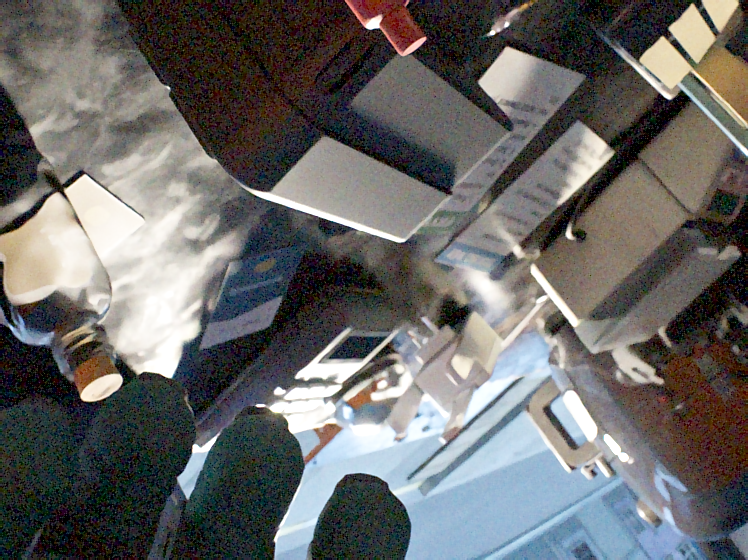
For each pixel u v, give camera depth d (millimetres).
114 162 345
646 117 650
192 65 245
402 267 607
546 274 740
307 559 115
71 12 272
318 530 114
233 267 469
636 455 919
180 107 250
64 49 283
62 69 290
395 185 283
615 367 929
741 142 516
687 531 912
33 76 284
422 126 266
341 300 544
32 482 83
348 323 540
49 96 296
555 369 1001
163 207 390
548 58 487
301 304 559
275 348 567
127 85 315
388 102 244
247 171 235
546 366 1179
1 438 83
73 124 314
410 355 779
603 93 570
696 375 879
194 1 248
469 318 750
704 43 496
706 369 874
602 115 599
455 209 578
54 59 284
